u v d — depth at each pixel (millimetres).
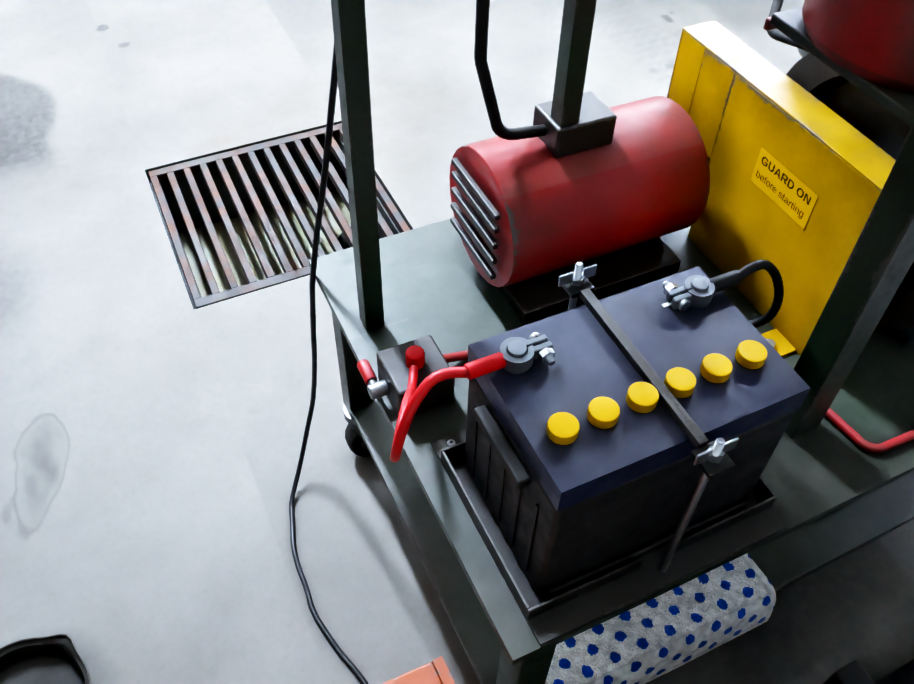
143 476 1434
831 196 920
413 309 1089
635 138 1018
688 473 769
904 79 624
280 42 2385
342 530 1376
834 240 936
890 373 1036
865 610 1301
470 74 2292
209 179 1972
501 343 760
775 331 1072
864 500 1247
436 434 961
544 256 1005
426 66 2314
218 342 1637
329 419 1523
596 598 830
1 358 1598
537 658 854
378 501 1414
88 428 1496
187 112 2148
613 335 783
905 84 627
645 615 1118
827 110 945
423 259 1151
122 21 2454
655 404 730
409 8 2531
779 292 876
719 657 1249
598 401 726
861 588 1326
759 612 1148
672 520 839
